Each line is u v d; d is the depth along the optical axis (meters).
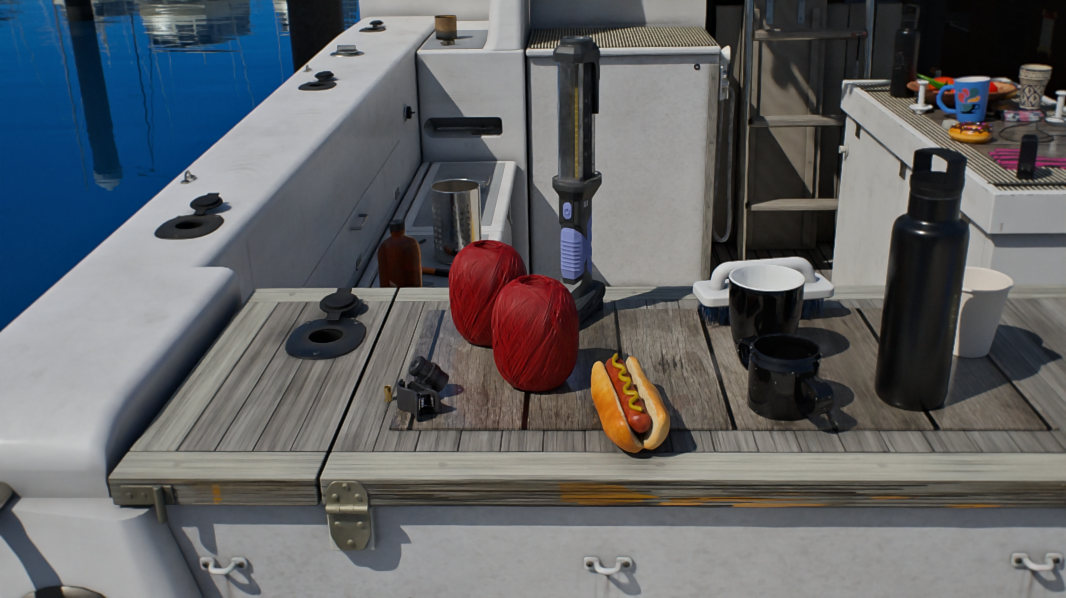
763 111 3.900
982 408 1.087
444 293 1.429
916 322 1.046
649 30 3.636
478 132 3.506
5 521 1.021
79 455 1.024
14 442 1.029
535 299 1.097
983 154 2.485
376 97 2.695
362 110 2.516
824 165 3.996
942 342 1.053
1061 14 4.799
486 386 1.157
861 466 0.992
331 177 2.190
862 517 1.004
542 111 3.422
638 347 1.245
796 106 3.892
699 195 3.509
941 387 1.076
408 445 1.046
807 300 1.300
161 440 1.065
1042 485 0.966
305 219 1.977
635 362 1.100
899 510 0.999
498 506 1.014
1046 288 1.403
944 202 1.009
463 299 1.221
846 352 1.221
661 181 3.495
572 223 1.277
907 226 1.028
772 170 3.948
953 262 1.021
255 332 1.317
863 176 3.208
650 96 3.391
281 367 1.221
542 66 3.368
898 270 1.044
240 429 1.084
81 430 1.034
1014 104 3.011
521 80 3.369
